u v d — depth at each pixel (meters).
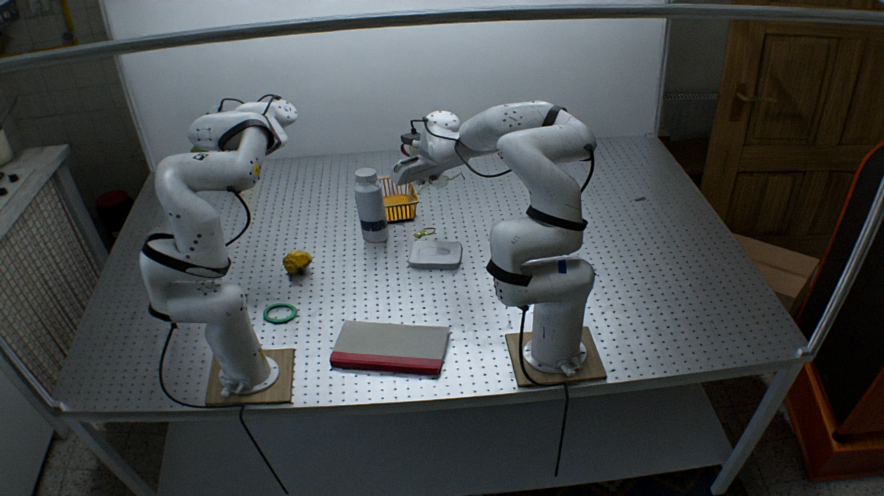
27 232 2.238
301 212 2.044
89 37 2.767
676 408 2.115
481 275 1.781
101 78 2.918
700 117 3.217
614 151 2.334
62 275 2.480
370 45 2.086
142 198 2.136
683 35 3.011
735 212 2.814
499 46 2.137
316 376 1.483
